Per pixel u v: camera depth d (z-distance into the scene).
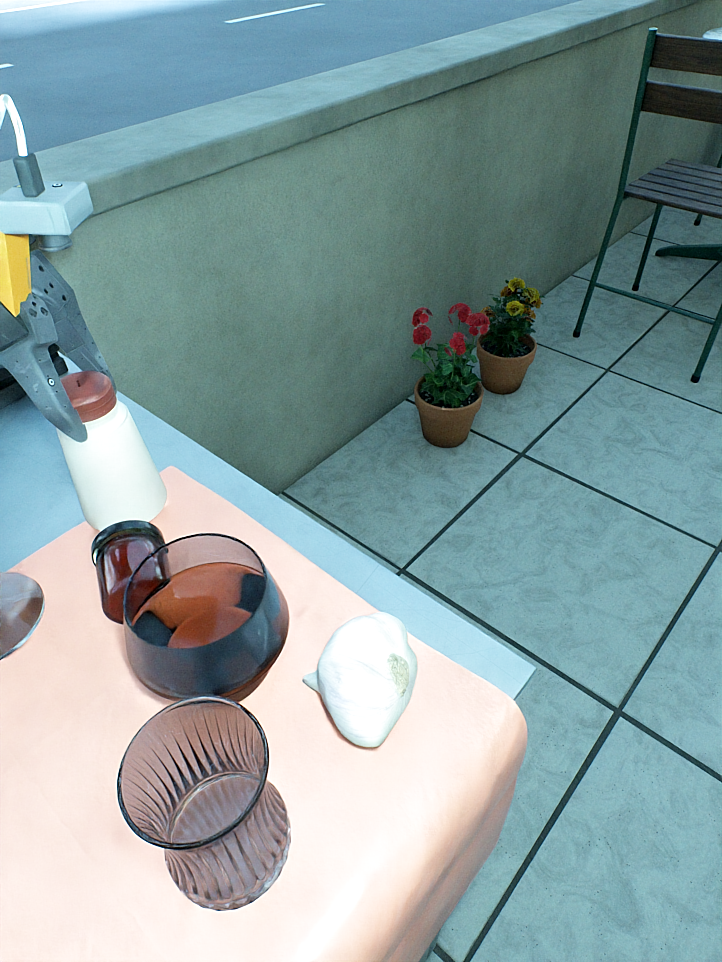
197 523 0.466
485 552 1.450
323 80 1.277
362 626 0.336
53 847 0.311
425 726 0.348
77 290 0.966
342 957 0.280
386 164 1.361
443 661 0.376
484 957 0.910
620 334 2.102
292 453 1.567
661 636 1.281
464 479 1.626
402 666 0.332
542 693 1.199
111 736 0.351
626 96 2.089
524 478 1.622
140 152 0.971
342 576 0.428
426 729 0.346
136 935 0.283
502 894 0.966
